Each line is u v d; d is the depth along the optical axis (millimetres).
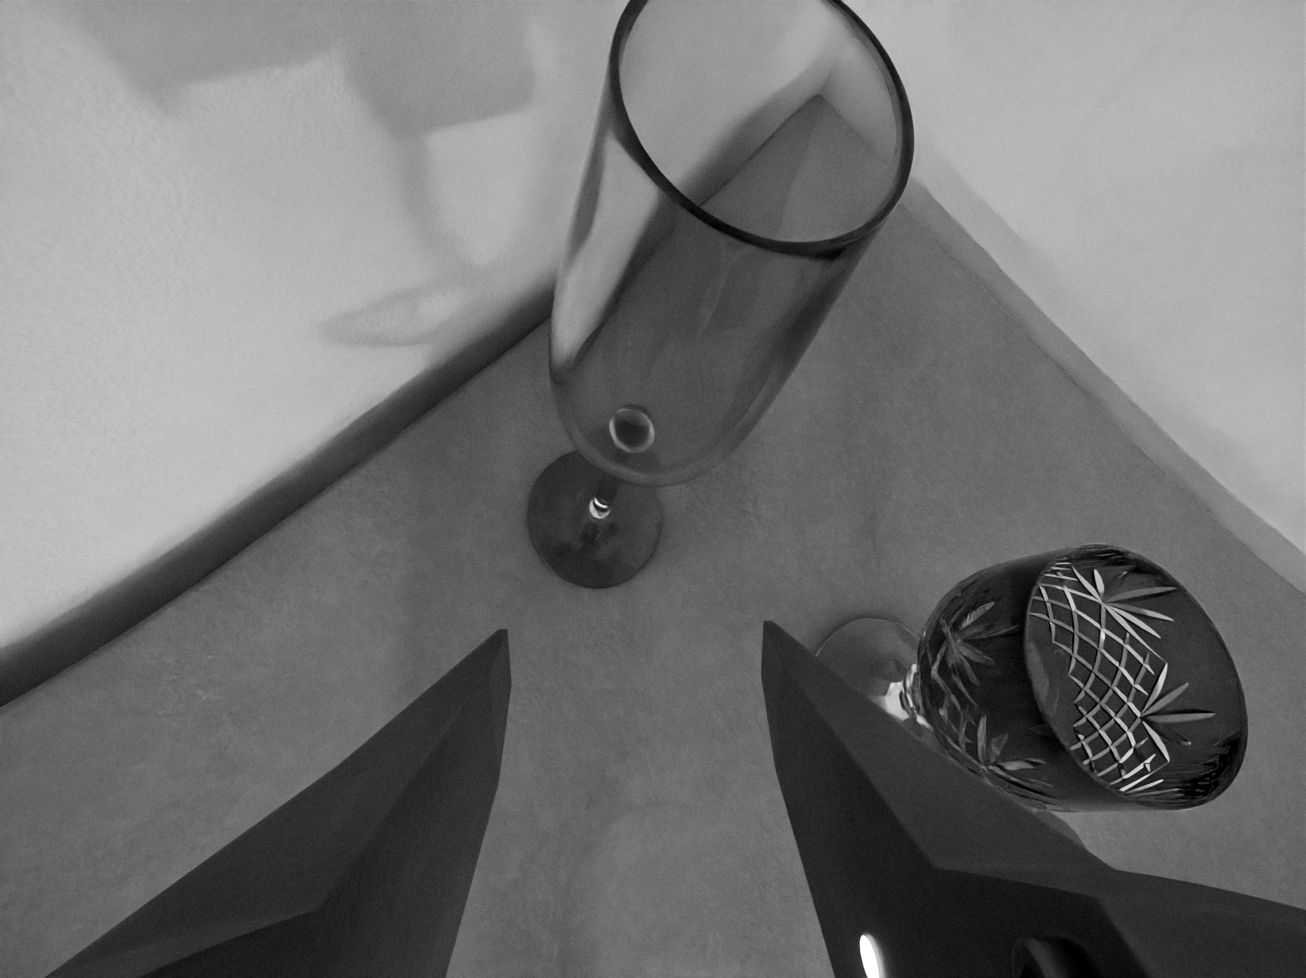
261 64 173
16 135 156
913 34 425
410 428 308
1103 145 392
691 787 292
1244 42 343
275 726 264
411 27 194
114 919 243
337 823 76
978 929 64
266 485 302
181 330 210
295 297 233
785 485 344
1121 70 370
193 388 230
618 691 296
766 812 297
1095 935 51
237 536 316
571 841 276
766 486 341
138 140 167
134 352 205
